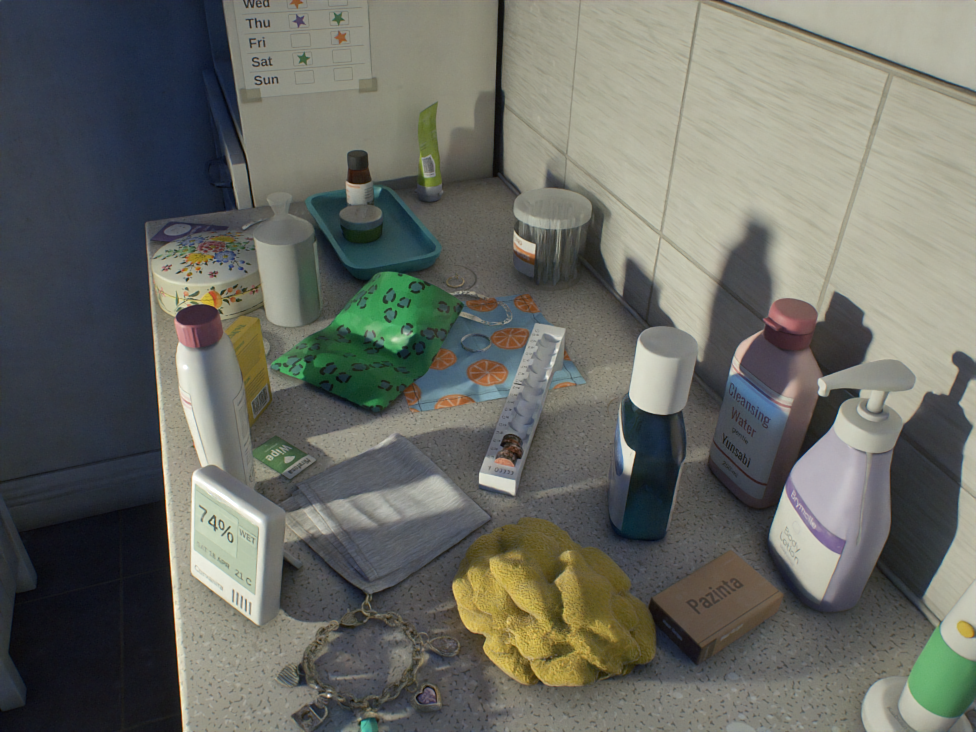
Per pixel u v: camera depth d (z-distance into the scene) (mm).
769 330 542
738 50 604
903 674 494
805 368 539
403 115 1023
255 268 804
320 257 913
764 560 565
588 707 472
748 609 509
